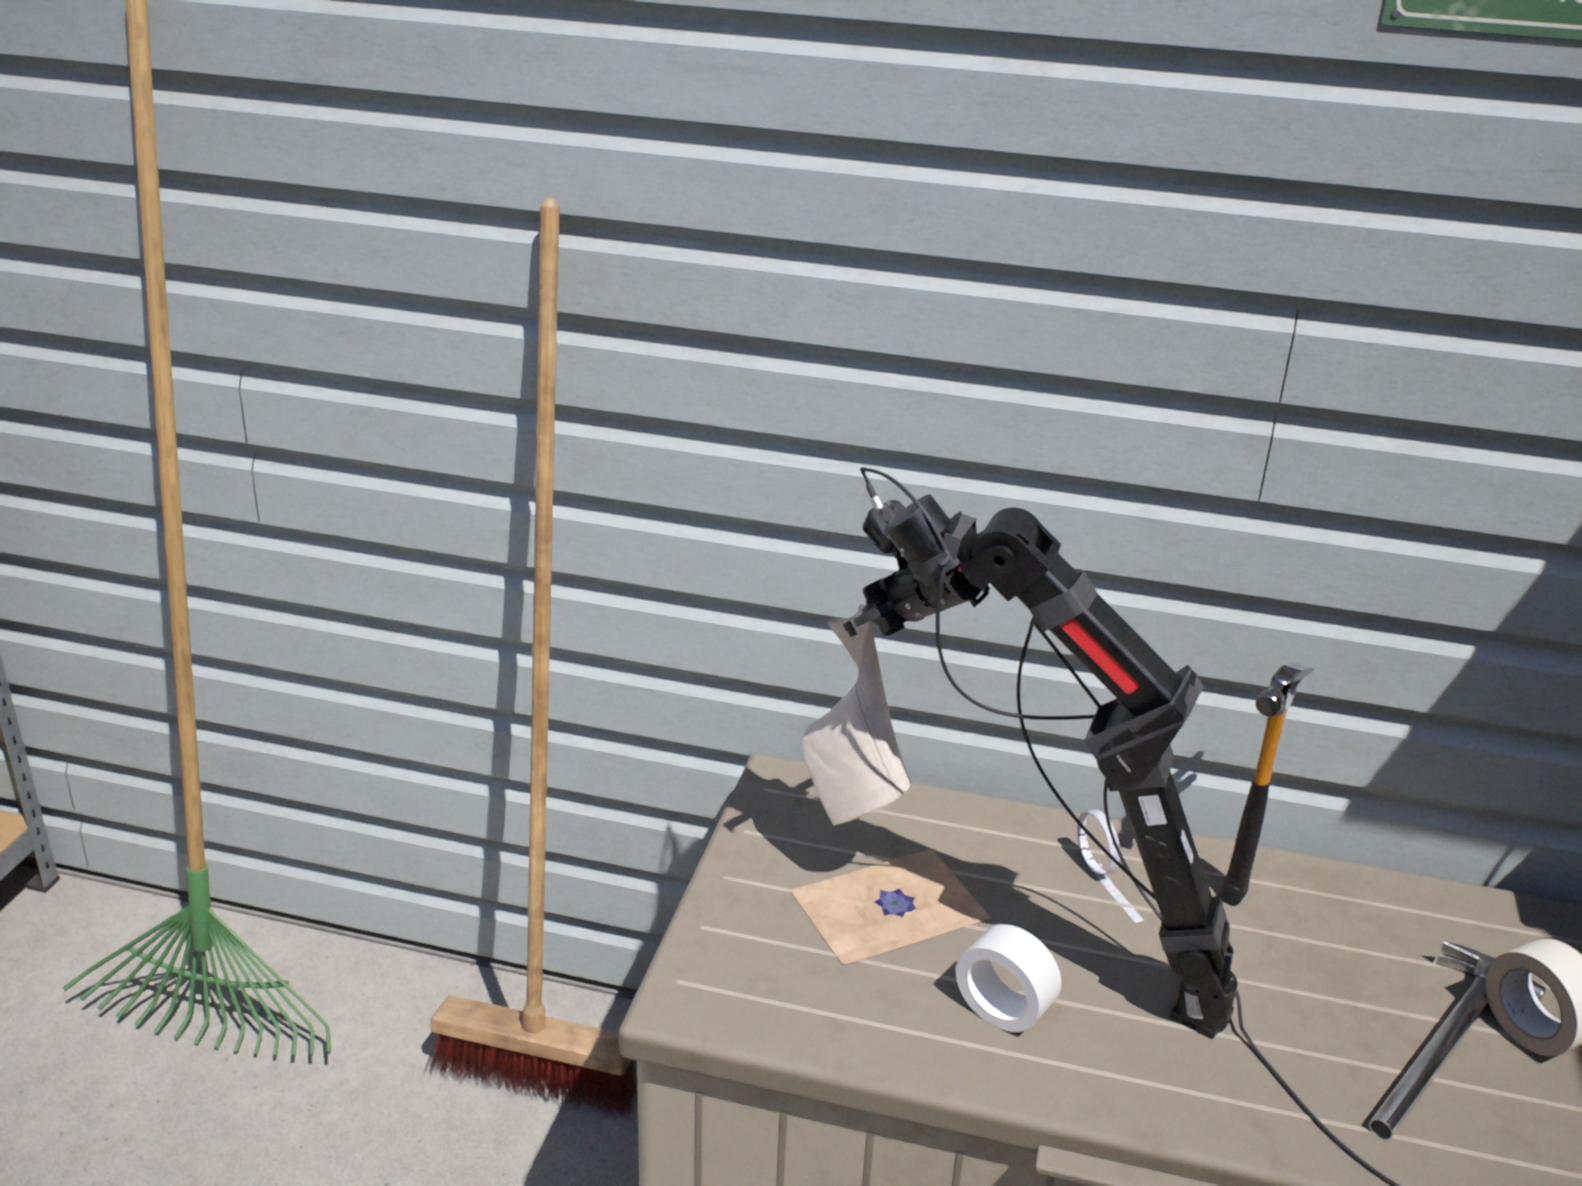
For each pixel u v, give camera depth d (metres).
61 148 2.007
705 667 2.146
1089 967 1.803
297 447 2.142
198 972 2.512
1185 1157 1.571
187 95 1.934
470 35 1.796
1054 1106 1.619
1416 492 1.772
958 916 1.869
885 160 1.756
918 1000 1.746
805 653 2.094
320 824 2.493
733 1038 1.685
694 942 1.815
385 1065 2.356
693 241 1.865
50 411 2.222
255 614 2.316
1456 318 1.685
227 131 1.935
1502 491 1.747
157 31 1.894
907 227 1.774
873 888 1.909
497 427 2.045
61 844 2.678
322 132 1.903
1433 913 1.908
